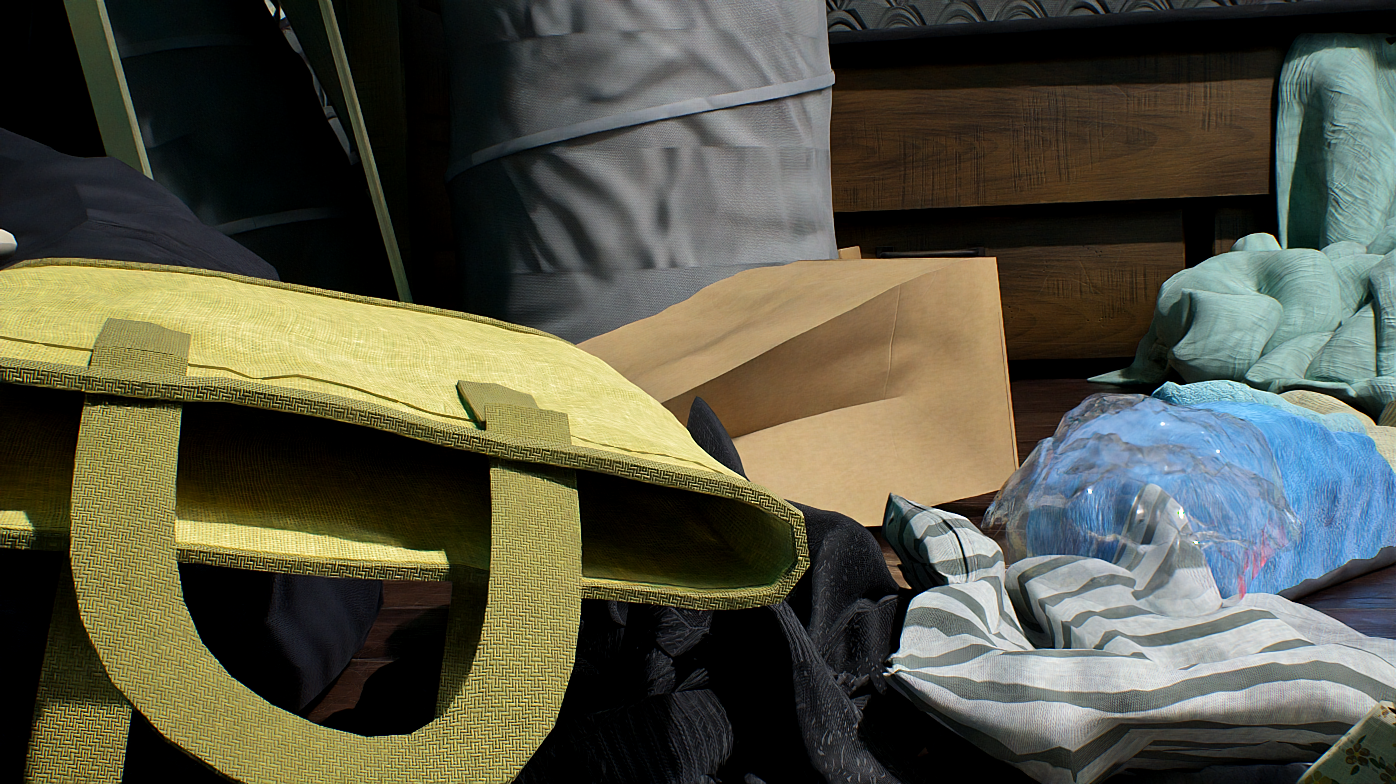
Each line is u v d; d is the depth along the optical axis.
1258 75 2.187
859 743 0.497
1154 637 0.580
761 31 1.426
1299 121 2.170
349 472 0.533
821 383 1.192
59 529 0.427
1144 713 0.491
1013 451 1.269
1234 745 0.517
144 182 0.892
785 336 1.140
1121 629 0.585
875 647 0.640
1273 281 1.844
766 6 1.429
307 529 0.466
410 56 1.563
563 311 1.418
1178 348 1.849
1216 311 1.828
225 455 0.533
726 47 1.404
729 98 1.401
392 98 1.550
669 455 0.506
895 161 2.289
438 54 1.652
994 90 2.253
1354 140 2.073
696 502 0.559
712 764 0.502
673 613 0.555
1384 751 0.430
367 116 1.557
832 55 2.346
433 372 0.549
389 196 1.561
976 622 0.583
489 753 0.407
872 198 2.300
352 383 0.495
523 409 0.485
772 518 0.488
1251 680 0.495
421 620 0.999
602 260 1.404
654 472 0.466
